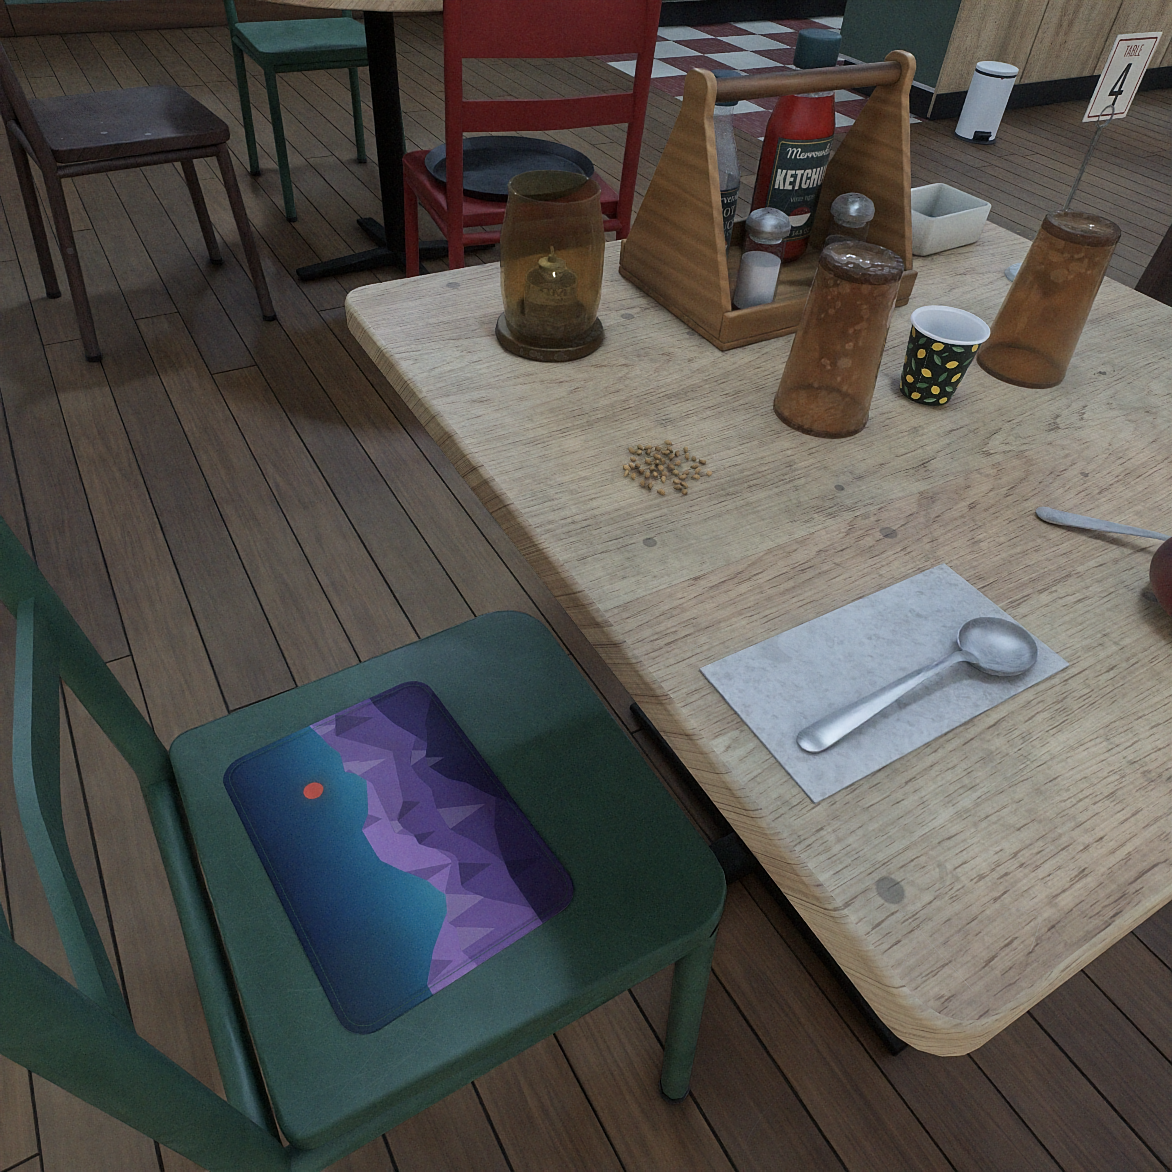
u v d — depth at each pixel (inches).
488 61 168.31
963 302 34.51
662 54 180.71
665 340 30.75
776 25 207.81
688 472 24.91
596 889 27.92
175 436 74.52
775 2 209.90
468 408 26.84
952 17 147.78
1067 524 24.16
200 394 79.37
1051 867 16.65
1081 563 23.27
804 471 25.54
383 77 87.42
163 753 30.94
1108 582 22.78
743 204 122.02
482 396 27.38
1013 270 36.36
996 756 18.47
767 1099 40.31
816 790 17.48
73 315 88.28
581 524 23.16
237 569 63.32
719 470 25.31
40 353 82.71
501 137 78.17
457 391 27.50
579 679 34.19
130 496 68.46
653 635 20.40
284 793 29.63
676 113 151.32
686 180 29.13
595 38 59.74
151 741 30.12
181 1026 41.01
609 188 72.88
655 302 32.84
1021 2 151.54
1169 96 181.61
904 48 157.28
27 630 23.44
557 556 22.18
